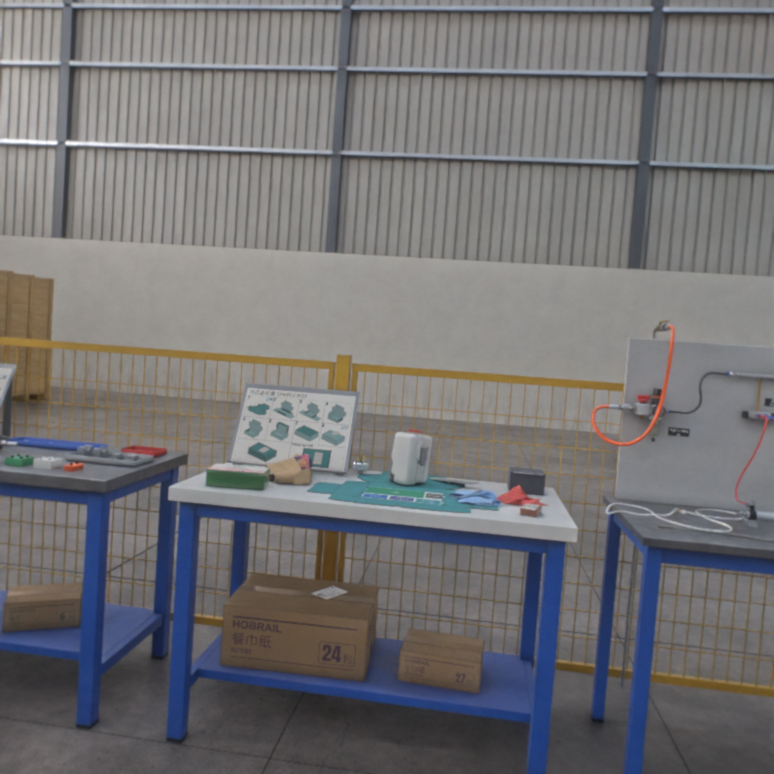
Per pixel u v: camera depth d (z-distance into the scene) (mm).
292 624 2205
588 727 2354
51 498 2123
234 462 2452
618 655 2965
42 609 2399
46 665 2514
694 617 3498
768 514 2069
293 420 2513
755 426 2282
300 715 2298
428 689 2174
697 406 2266
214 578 3562
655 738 2314
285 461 2246
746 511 2086
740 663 2974
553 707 2474
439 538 1968
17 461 2171
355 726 2255
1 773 1890
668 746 2271
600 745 2247
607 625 2372
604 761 2157
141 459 2333
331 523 2008
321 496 2052
